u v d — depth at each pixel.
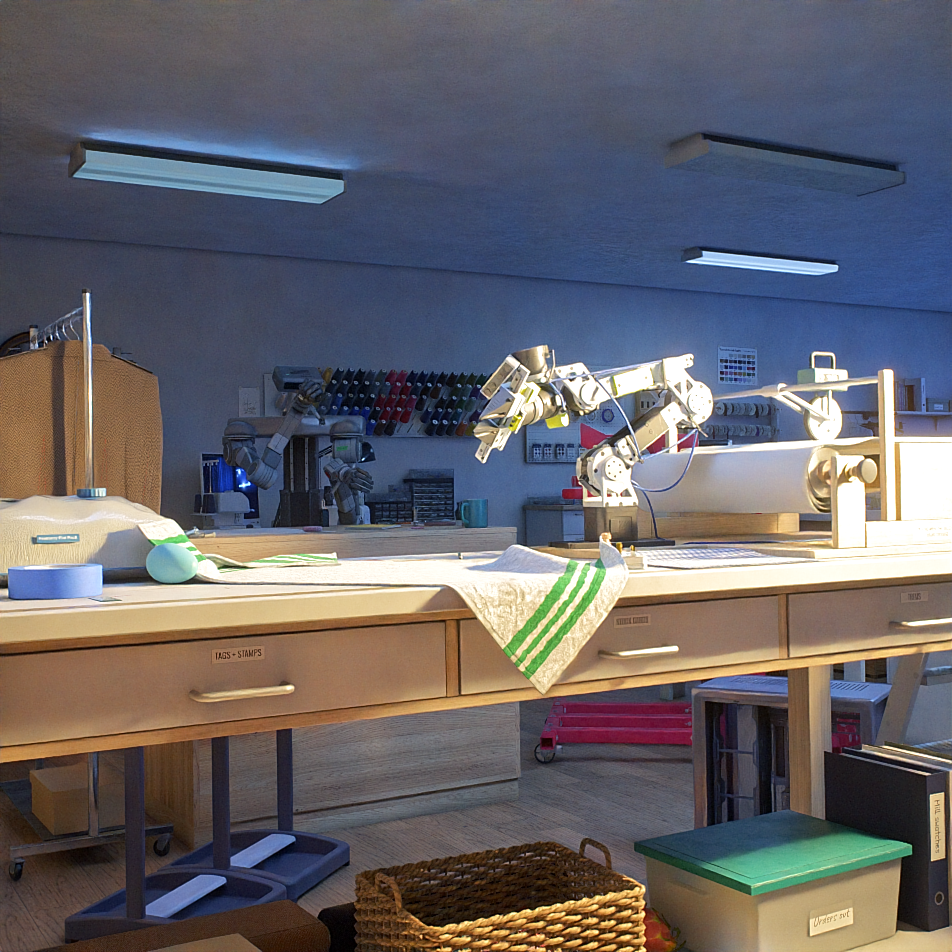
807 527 5.100
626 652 1.820
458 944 1.827
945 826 2.334
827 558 2.107
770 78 4.620
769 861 2.200
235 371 7.789
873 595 2.133
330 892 3.141
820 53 4.360
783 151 5.556
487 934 1.854
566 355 9.051
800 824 2.435
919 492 2.223
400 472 8.354
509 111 4.972
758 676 3.442
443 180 6.068
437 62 4.386
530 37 4.157
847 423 10.038
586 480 2.289
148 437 3.572
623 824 3.724
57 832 3.376
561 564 1.809
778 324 10.105
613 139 5.399
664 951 2.211
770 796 3.262
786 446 2.385
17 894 3.167
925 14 4.011
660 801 3.987
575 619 1.722
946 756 2.483
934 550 2.240
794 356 10.186
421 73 4.499
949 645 2.233
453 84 4.628
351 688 1.640
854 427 9.981
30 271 7.182
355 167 5.795
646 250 7.969
